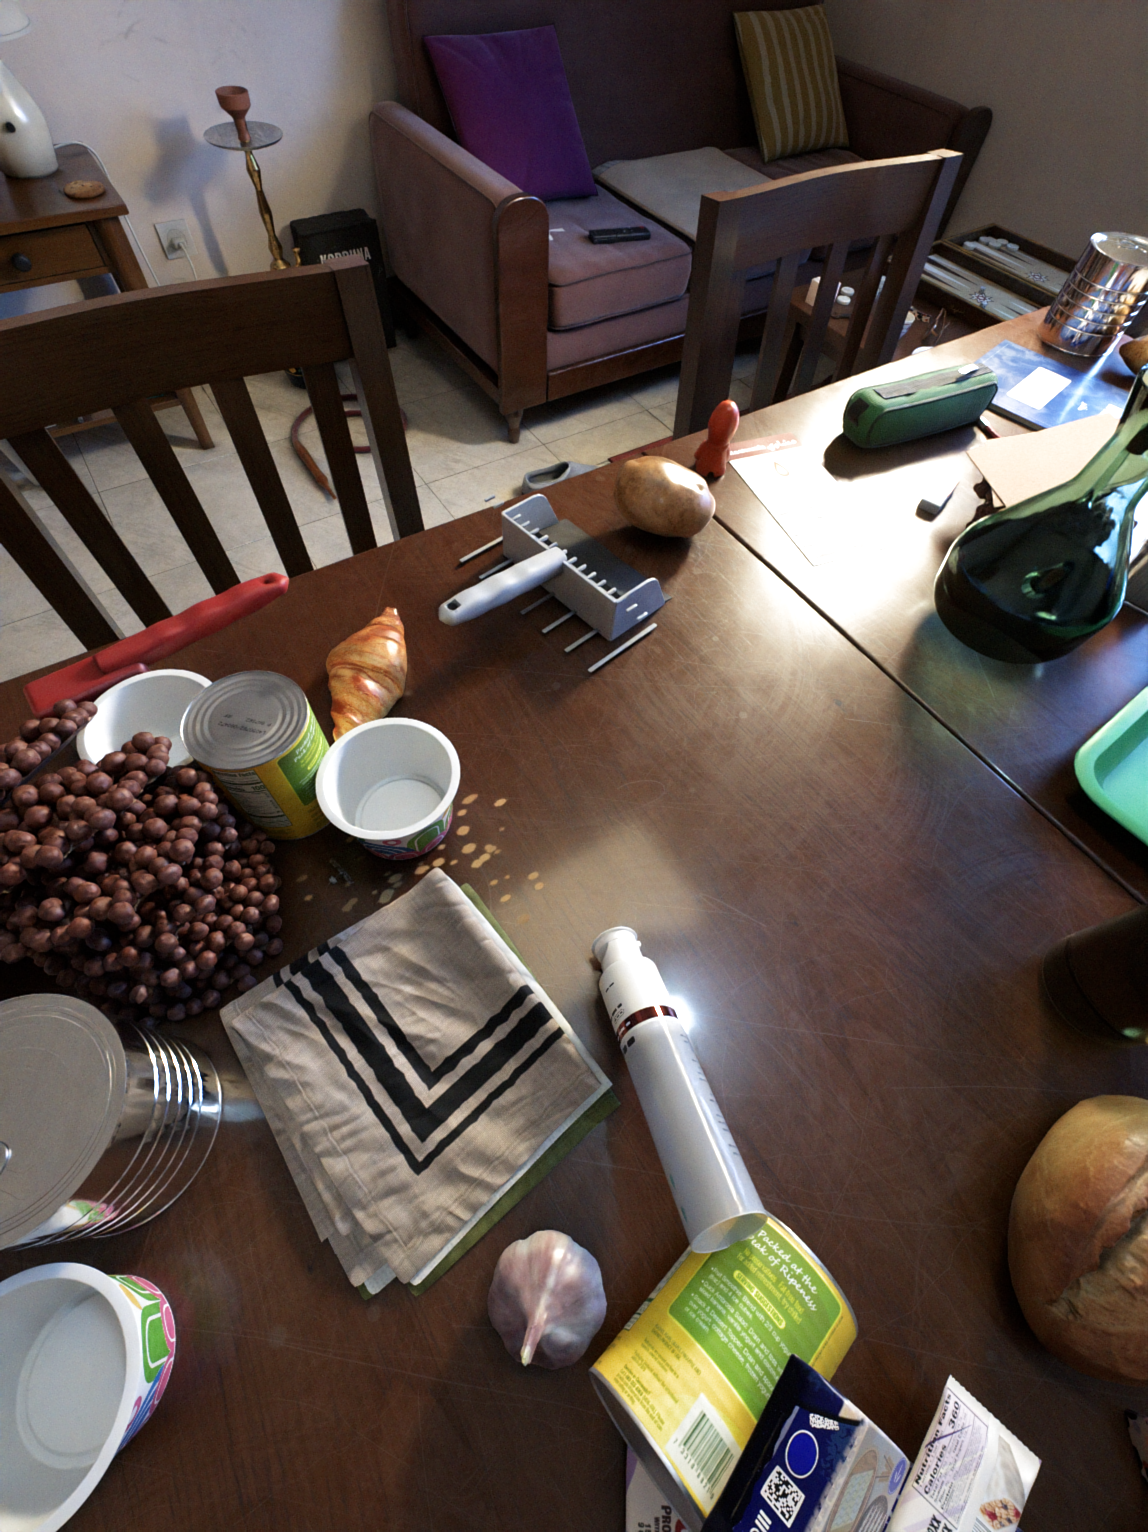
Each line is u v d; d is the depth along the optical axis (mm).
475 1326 338
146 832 352
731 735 542
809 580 645
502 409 1864
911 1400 331
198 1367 325
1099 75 1845
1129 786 531
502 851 478
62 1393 316
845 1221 370
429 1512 303
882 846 495
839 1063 413
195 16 1580
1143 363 858
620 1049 411
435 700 546
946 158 839
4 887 313
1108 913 476
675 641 594
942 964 450
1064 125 1950
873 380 849
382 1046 394
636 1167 379
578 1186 372
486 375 1892
